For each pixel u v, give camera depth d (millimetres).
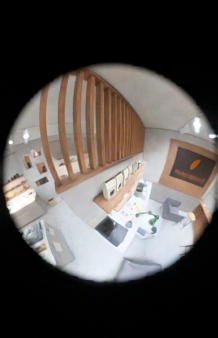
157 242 833
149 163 1992
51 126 837
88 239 1099
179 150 1124
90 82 151
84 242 995
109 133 508
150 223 913
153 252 613
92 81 148
